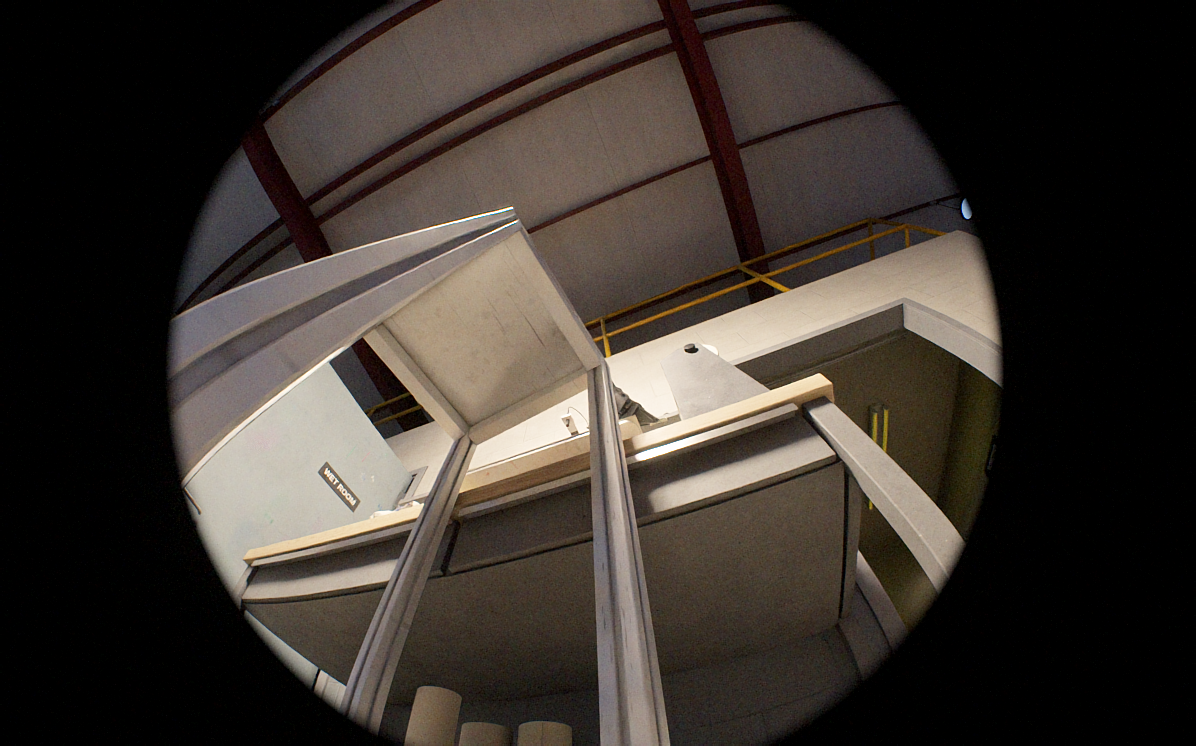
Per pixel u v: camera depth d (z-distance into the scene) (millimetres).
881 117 4142
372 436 2006
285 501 1370
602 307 5269
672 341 2464
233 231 4813
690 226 4831
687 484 580
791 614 704
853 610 795
